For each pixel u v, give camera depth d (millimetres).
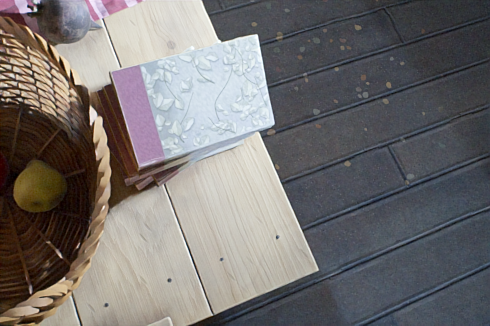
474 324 1519
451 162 1686
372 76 1750
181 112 538
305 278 1489
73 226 612
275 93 1674
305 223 1545
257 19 1758
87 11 653
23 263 581
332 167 1619
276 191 664
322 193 1583
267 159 677
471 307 1534
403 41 1819
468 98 1778
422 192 1635
